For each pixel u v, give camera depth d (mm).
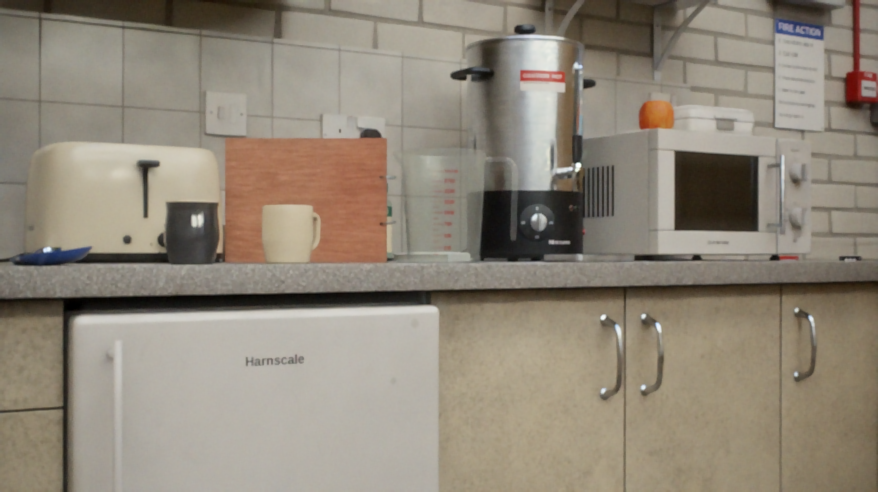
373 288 1594
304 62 2207
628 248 2237
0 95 1903
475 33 2437
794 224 2359
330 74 2237
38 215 1704
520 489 1781
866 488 2239
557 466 1821
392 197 2313
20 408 1375
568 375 1833
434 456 1648
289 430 1524
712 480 2008
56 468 1398
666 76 2733
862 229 3129
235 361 1483
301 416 1534
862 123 3131
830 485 2181
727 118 2401
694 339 1985
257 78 2154
